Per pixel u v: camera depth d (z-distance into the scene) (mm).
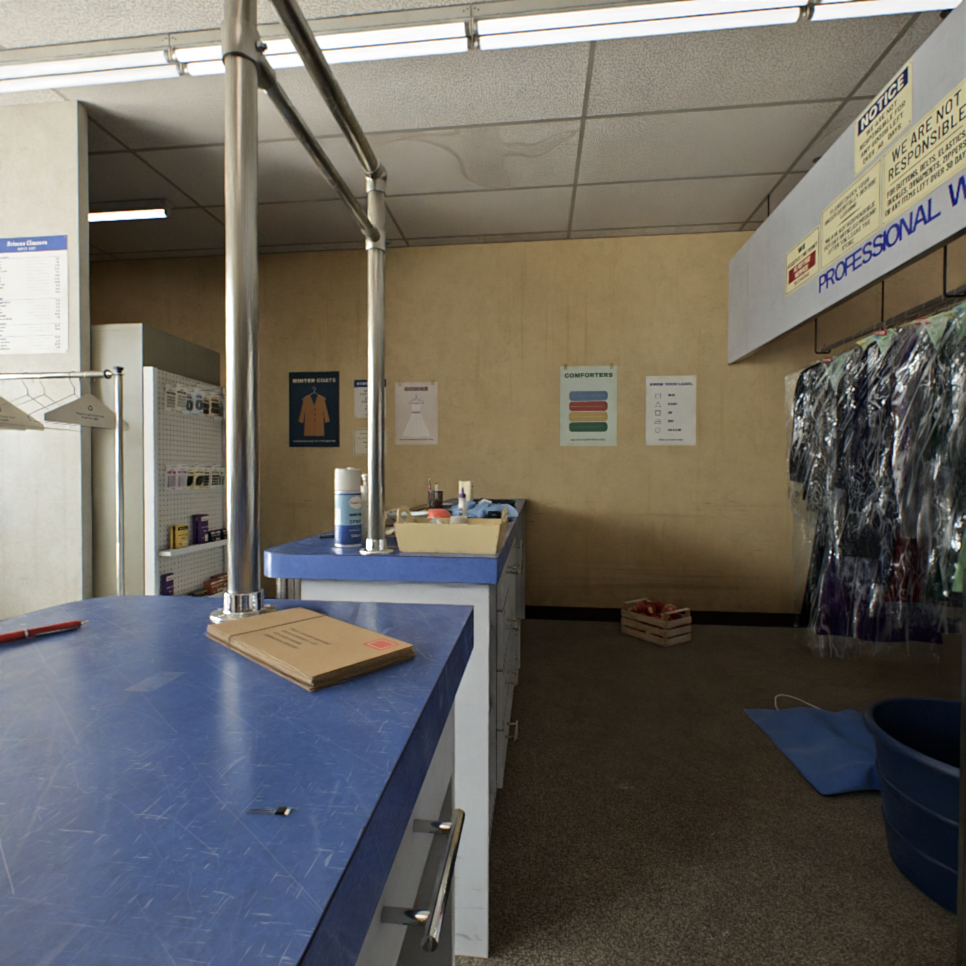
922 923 1299
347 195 1020
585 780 1905
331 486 4210
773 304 3110
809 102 2504
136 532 2577
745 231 3826
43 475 2553
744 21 1949
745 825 1662
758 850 1551
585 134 2745
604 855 1529
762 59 2245
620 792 1833
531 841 1587
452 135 2755
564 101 2503
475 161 2981
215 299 4294
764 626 3847
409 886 457
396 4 1989
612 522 3967
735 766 1999
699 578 3903
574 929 1280
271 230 3831
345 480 1305
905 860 1427
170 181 3193
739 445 3856
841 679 2856
